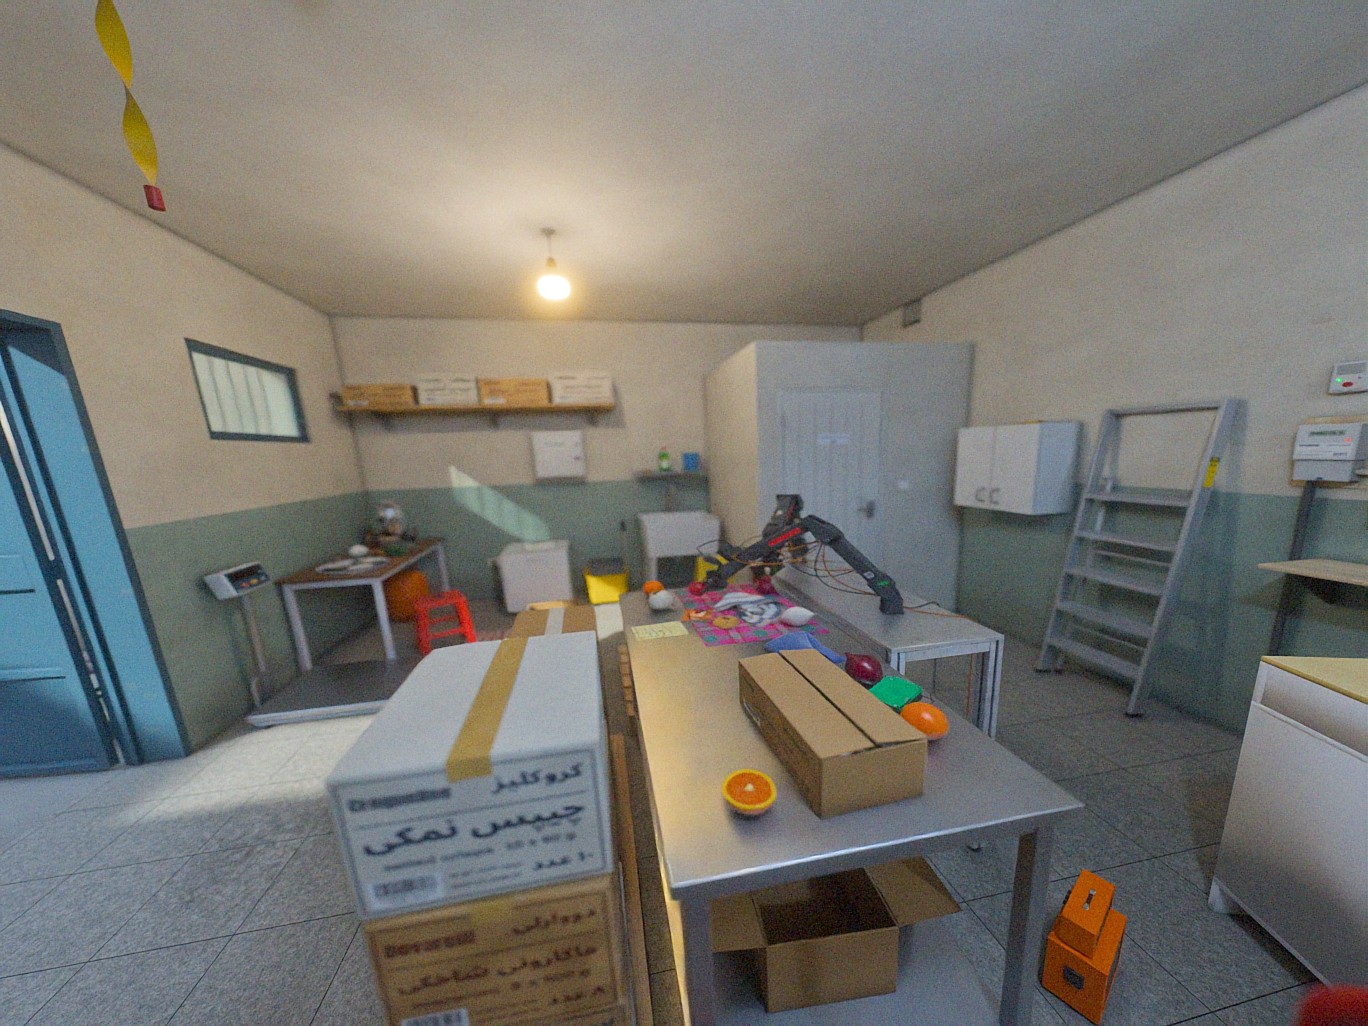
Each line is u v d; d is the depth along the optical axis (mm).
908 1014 807
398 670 2379
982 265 2685
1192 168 1763
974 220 2136
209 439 2106
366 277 2574
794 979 805
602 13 1073
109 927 1173
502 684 693
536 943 575
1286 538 1611
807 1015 811
